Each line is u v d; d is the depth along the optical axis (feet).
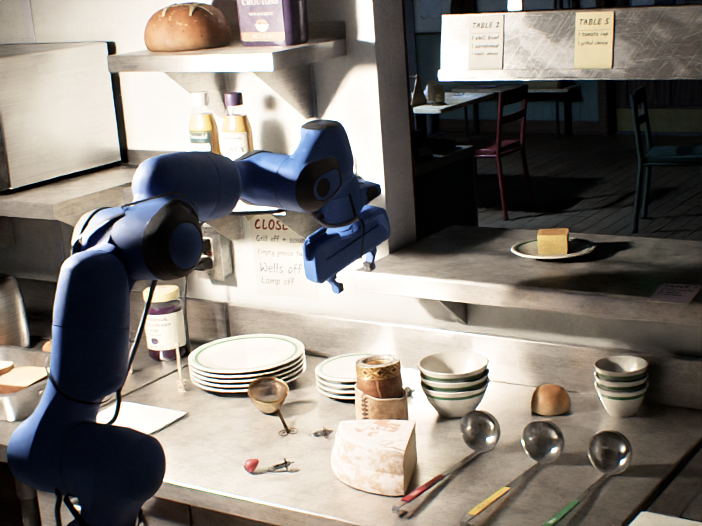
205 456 7.793
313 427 8.128
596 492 6.891
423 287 8.345
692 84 35.229
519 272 8.261
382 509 6.883
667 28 7.405
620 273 8.056
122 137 10.173
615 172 31.034
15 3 10.458
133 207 6.110
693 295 7.444
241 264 9.818
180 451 7.901
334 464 7.342
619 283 7.835
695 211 26.297
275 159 7.132
